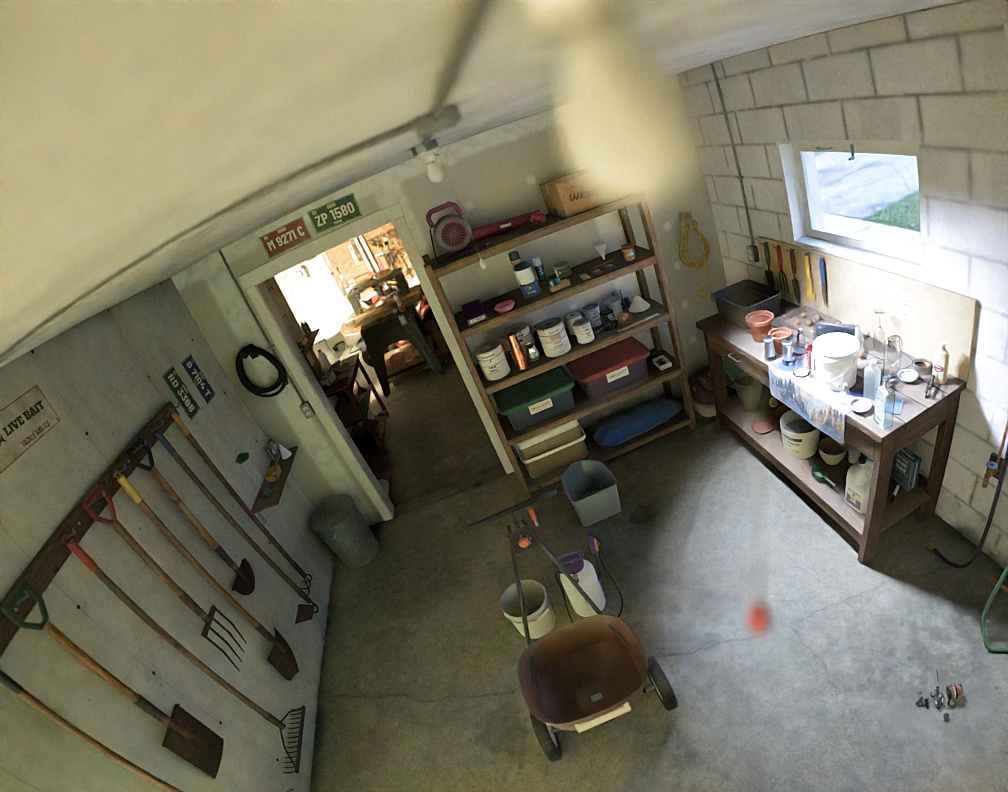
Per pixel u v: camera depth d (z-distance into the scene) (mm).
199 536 2102
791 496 2460
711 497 2716
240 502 2458
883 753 1194
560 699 1672
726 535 2436
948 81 1093
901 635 1533
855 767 1206
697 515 2643
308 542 3185
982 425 1496
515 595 2444
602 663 1757
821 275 2212
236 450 2783
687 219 3093
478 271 3027
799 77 1763
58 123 186
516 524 1874
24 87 137
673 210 3053
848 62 1462
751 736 1499
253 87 312
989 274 1264
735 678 1745
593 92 175
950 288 1473
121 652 1335
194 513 2141
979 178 1155
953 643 1375
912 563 1770
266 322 2908
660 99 170
